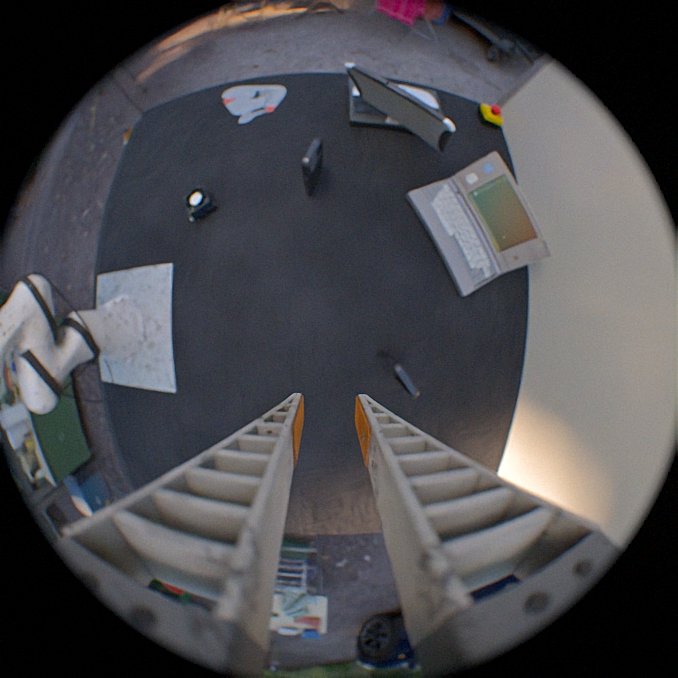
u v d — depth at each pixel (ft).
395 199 1.786
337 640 6.694
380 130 1.691
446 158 1.747
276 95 1.570
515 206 1.411
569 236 1.300
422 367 1.958
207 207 1.602
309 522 2.107
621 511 0.515
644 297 0.650
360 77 1.043
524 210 1.371
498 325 1.953
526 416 1.895
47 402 0.685
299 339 1.883
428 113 1.040
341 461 2.025
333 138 1.688
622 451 0.720
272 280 1.821
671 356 0.426
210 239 1.750
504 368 2.006
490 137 1.717
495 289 1.913
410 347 1.933
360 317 1.886
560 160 1.113
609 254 0.917
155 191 1.641
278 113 1.617
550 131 1.059
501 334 1.965
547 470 1.447
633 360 0.763
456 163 1.756
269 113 1.611
